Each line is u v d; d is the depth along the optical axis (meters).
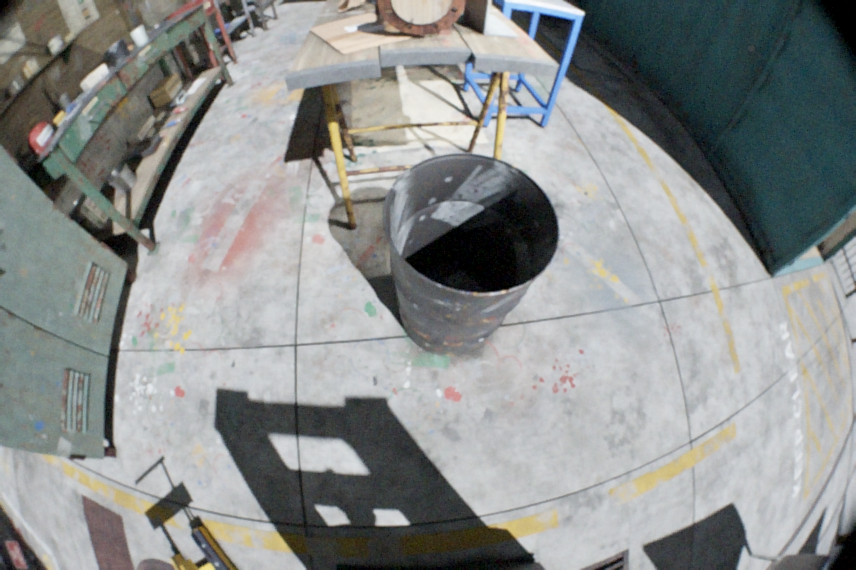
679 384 0.973
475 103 1.691
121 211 1.127
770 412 0.830
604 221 1.311
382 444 0.939
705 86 1.389
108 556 0.554
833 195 0.474
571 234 1.271
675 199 1.404
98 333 0.882
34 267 0.522
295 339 1.093
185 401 0.973
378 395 1.008
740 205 1.384
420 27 0.597
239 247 1.260
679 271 1.199
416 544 0.789
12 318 0.394
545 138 1.557
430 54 0.604
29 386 0.430
